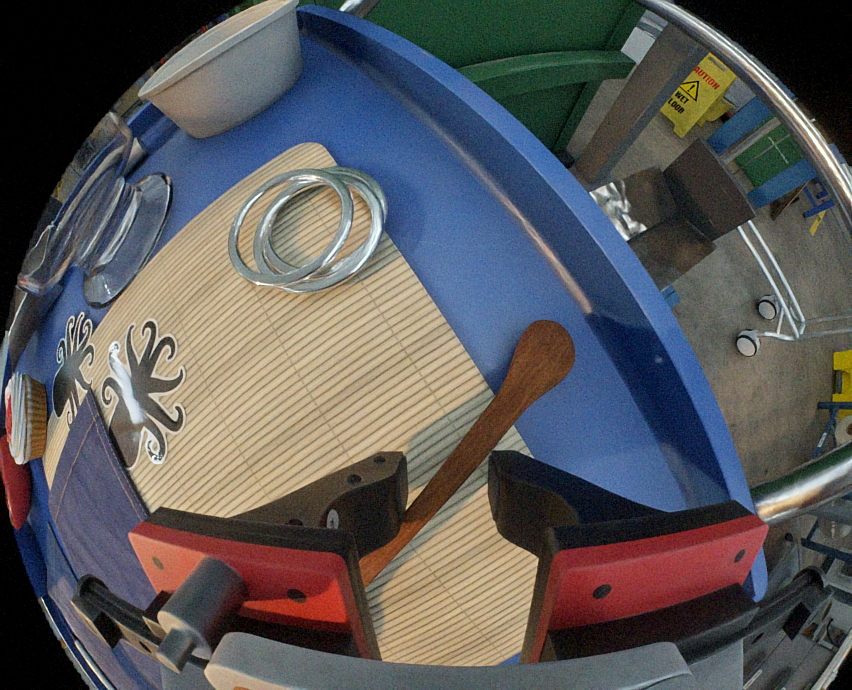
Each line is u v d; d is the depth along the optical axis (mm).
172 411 113
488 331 127
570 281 127
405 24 270
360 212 119
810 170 216
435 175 124
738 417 1100
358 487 83
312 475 119
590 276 116
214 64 59
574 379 129
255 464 117
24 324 68
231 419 116
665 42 320
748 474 1110
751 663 551
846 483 76
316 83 118
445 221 125
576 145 1034
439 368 122
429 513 104
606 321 125
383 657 121
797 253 1158
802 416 1149
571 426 130
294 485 118
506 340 127
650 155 1063
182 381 113
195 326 114
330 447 119
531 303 128
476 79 423
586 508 71
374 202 110
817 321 764
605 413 131
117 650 105
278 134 117
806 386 1152
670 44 315
